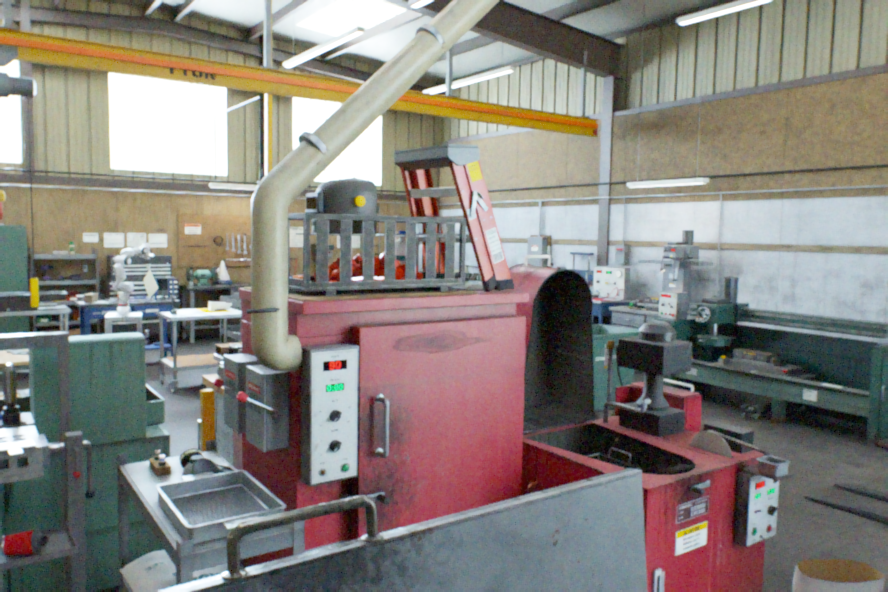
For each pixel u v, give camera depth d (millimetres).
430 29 2558
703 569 2798
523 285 3263
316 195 2551
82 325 9168
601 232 10787
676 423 3292
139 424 3385
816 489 5131
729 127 8976
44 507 3188
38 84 10427
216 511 2173
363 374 2478
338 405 2417
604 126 10668
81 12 10575
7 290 9827
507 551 791
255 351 2313
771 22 8693
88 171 10895
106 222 10914
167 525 2077
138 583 2405
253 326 2306
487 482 2844
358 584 684
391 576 705
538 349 3607
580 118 10311
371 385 2500
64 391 3041
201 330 11876
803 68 8400
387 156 13879
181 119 11617
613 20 10178
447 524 746
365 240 2560
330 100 7995
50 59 6442
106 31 10885
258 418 2442
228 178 12144
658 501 2599
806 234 8221
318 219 2448
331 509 675
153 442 3438
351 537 2561
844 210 7862
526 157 12165
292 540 2066
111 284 10574
